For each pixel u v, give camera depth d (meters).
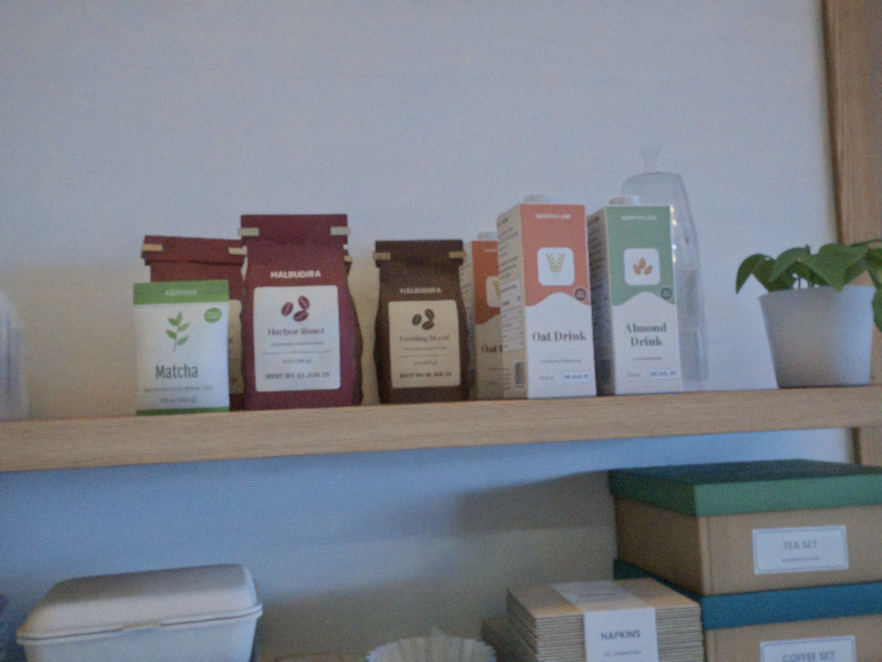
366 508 1.038
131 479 0.983
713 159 1.181
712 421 0.818
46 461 0.689
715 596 0.885
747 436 1.156
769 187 1.196
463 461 1.069
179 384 0.746
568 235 0.830
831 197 1.215
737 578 0.895
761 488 0.906
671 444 1.131
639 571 1.017
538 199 0.849
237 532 1.003
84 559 0.966
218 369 0.757
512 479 1.080
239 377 0.849
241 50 1.053
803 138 1.214
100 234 0.999
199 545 0.993
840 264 0.866
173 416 0.713
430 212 1.087
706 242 1.168
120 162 1.011
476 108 1.113
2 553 0.949
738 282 0.983
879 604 0.922
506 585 1.067
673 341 0.848
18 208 0.983
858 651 0.917
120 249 1.002
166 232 1.015
